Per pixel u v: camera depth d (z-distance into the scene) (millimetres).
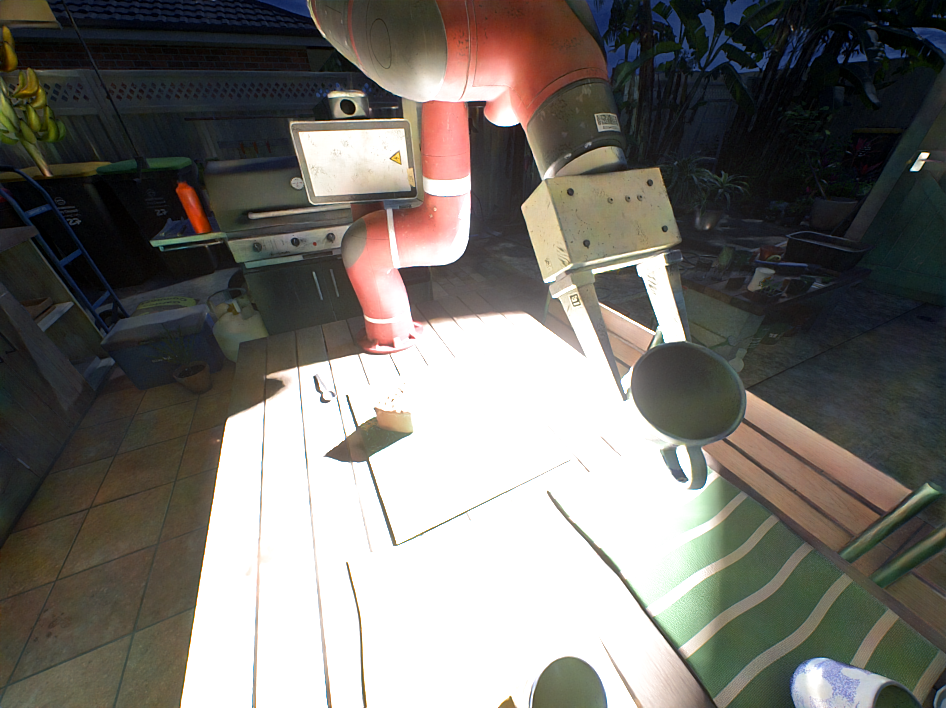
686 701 391
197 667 424
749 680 402
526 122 324
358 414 782
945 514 1308
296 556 533
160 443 1689
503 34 279
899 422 1701
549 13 283
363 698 400
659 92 4794
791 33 5422
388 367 935
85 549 1267
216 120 3559
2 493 1265
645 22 4312
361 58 322
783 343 2305
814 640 431
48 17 1457
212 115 3519
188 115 3444
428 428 742
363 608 473
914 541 1229
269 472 663
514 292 3053
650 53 4271
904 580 579
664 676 410
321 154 750
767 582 487
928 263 2640
